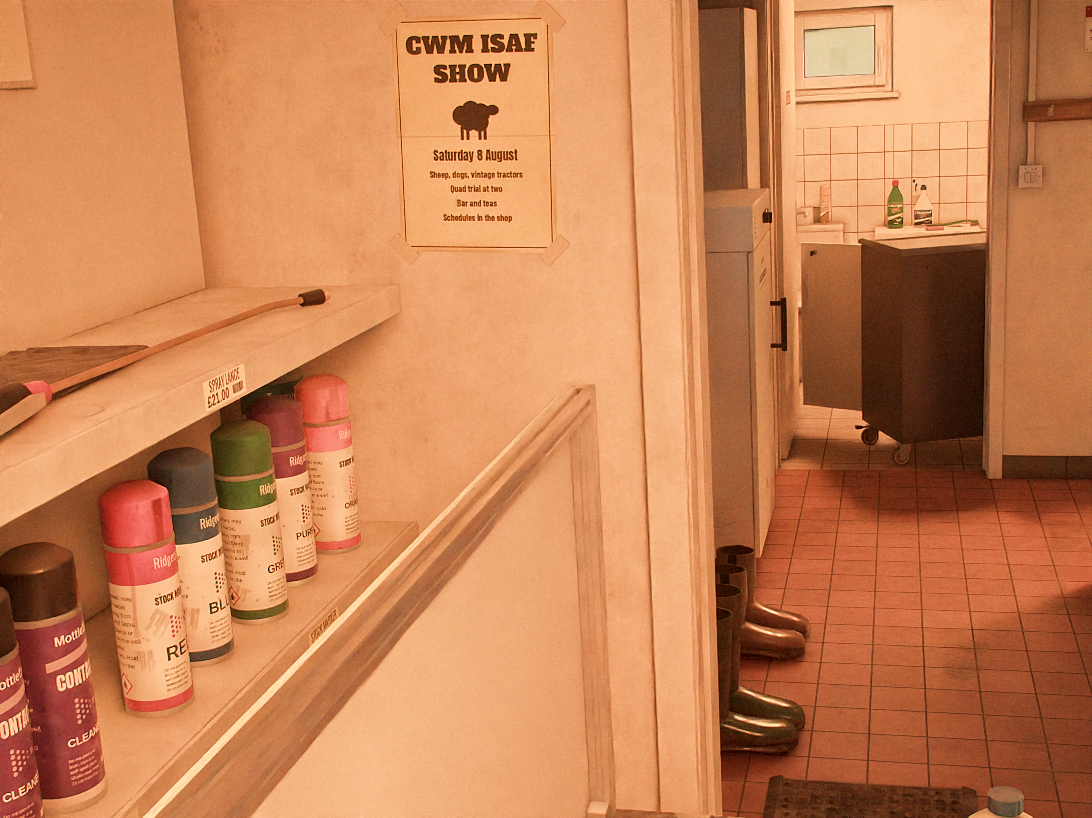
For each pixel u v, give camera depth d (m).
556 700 1.713
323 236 1.883
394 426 1.927
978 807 3.398
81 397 1.256
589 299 1.820
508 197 1.811
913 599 4.694
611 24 1.729
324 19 1.811
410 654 1.201
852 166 8.086
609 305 1.816
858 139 8.042
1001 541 5.188
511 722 1.515
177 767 1.263
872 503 5.705
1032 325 5.755
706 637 1.949
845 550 5.189
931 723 3.831
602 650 1.840
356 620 1.054
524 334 1.852
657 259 1.775
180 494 1.421
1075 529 5.268
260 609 1.566
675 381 1.808
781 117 6.036
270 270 1.913
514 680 1.526
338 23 1.808
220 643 1.470
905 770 3.591
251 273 1.921
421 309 1.876
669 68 1.715
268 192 1.886
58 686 1.159
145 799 1.210
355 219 1.867
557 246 1.812
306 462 1.676
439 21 1.777
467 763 1.360
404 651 1.186
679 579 1.873
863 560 5.077
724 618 3.705
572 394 1.743
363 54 1.810
